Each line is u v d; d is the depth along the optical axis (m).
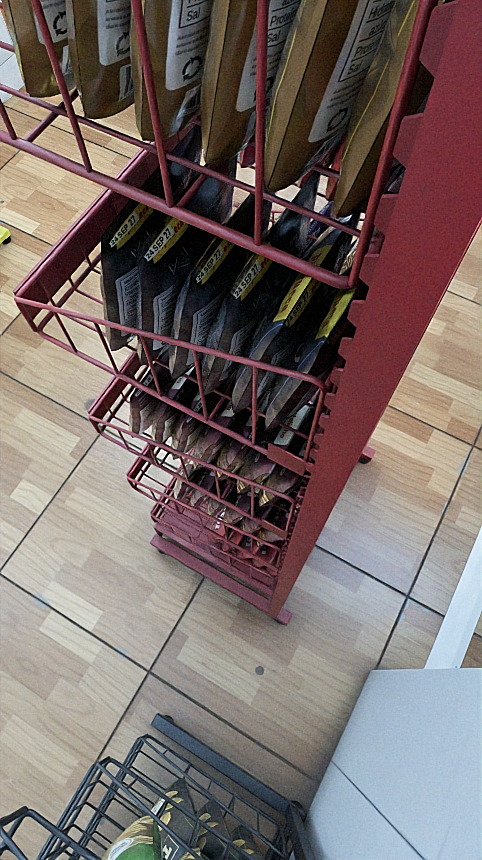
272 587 1.146
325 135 0.236
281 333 0.348
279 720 1.232
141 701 1.252
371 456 1.426
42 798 1.179
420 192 0.156
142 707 1.247
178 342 0.401
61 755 1.211
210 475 0.853
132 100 0.297
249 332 0.414
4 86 0.314
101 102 0.279
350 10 0.183
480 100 0.128
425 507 1.422
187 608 1.333
